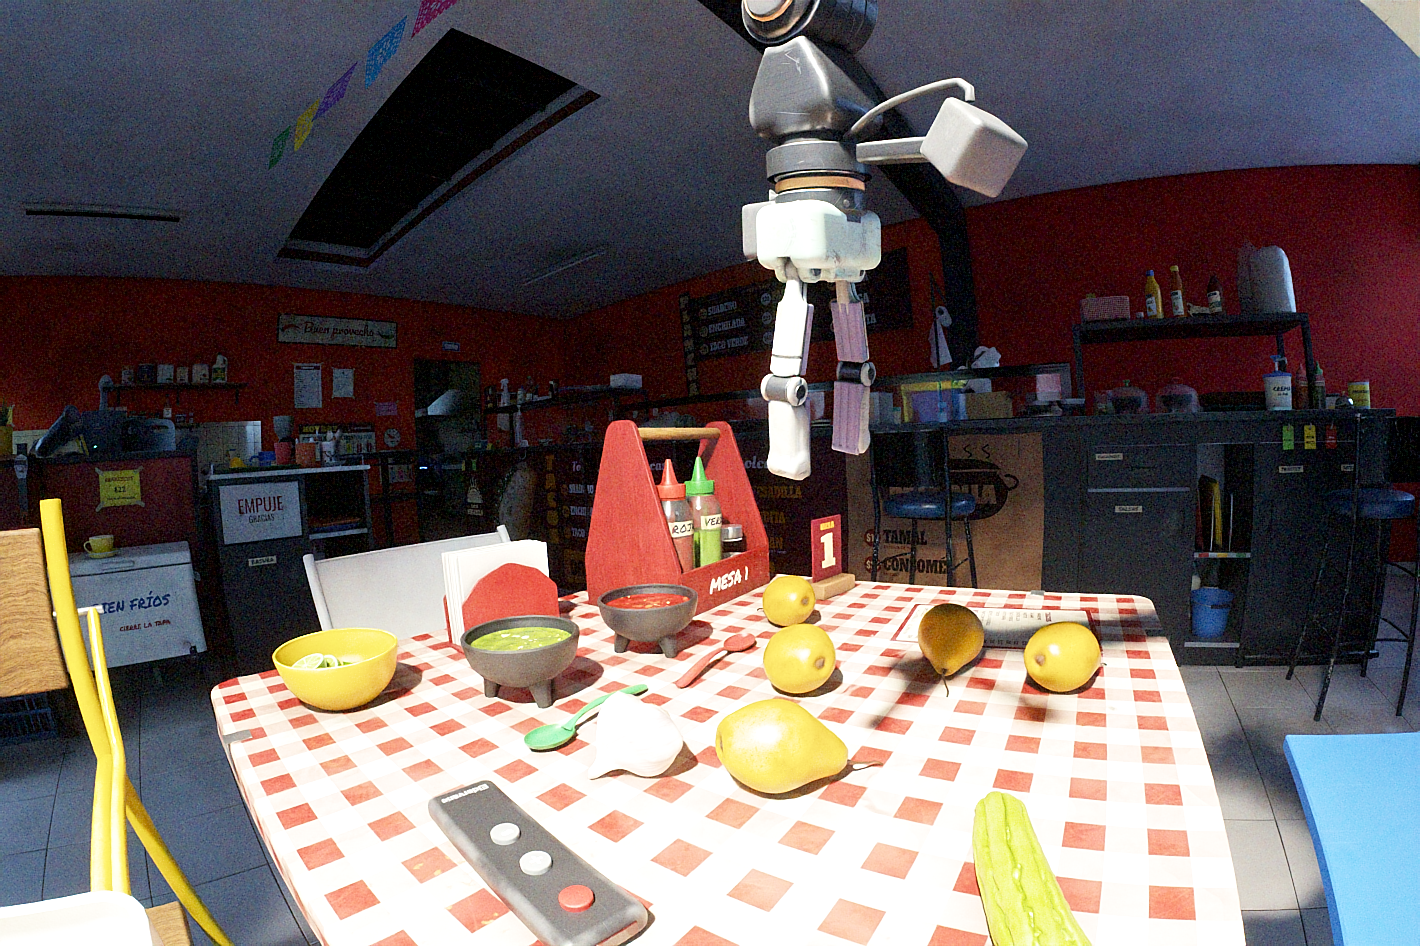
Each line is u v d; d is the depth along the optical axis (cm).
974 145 14.4
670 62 211.8
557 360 697.7
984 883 19.2
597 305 644.1
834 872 24.1
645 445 332.6
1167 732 30.2
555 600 67.3
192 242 283.4
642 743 33.0
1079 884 19.3
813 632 46.5
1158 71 175.1
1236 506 179.4
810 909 21.5
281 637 182.5
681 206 378.5
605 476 75.3
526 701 46.5
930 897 21.1
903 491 241.2
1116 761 28.8
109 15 79.9
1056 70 196.0
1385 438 92.5
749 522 89.0
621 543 74.4
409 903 20.4
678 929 20.6
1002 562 216.2
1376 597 110.1
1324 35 100.8
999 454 215.3
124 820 17.0
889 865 24.0
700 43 199.0
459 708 44.3
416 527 541.6
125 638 127.5
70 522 134.9
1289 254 226.7
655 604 61.3
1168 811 22.3
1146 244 293.5
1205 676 157.9
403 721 40.8
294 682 38.1
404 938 17.9
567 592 375.2
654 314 597.0
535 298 589.8
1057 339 343.1
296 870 20.6
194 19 107.7
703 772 35.1
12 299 204.5
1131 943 14.5
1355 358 203.4
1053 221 334.3
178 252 290.0
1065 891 19.1
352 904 19.3
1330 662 103.9
